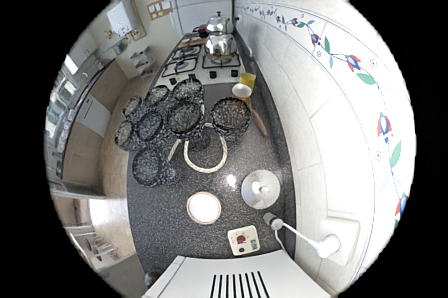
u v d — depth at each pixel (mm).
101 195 913
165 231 264
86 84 769
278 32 210
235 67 512
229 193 320
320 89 152
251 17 341
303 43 144
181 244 251
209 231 276
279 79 305
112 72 1219
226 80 471
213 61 533
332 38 71
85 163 796
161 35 1195
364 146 77
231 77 479
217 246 256
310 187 207
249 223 286
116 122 1475
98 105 1072
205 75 487
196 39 634
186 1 427
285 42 203
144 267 177
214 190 322
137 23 682
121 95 1757
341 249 56
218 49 409
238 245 242
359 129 84
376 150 55
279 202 307
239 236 248
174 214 290
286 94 286
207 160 354
